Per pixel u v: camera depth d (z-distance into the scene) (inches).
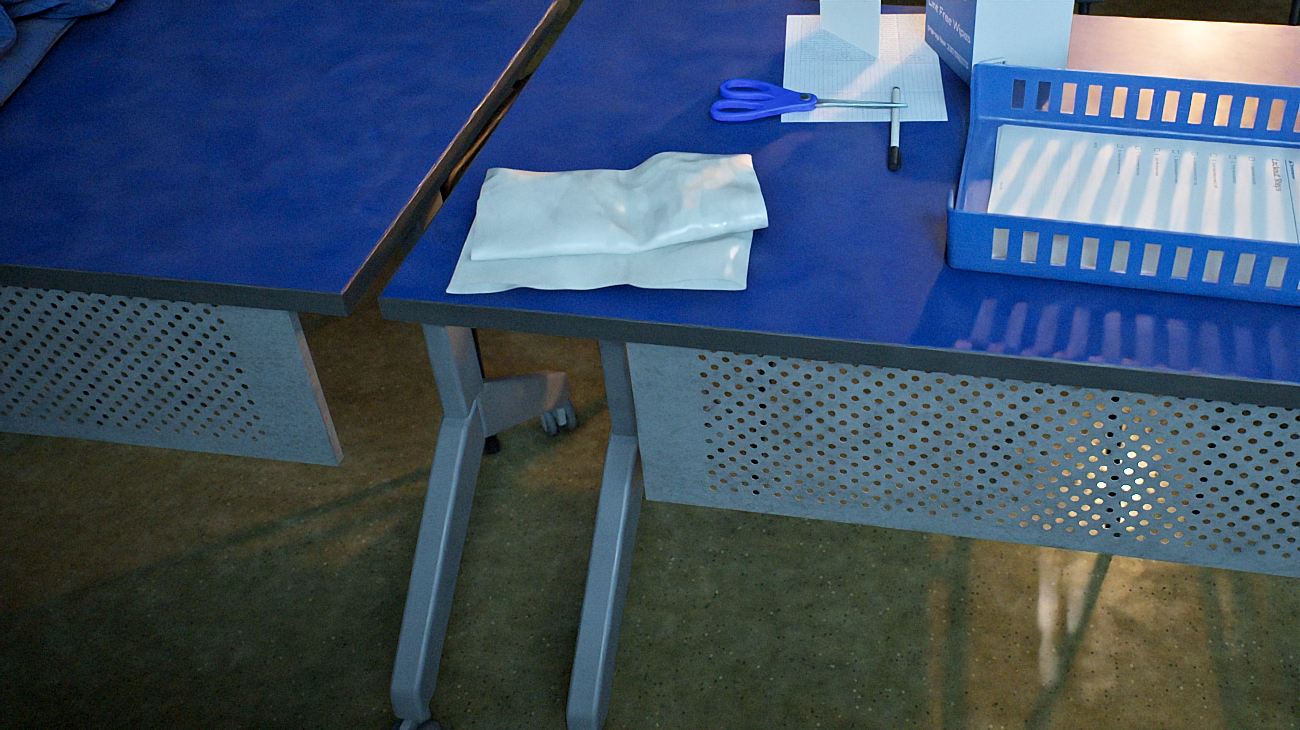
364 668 64.17
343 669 64.15
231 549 70.56
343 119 50.89
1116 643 64.38
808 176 46.88
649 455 51.83
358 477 74.65
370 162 48.25
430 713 60.09
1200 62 53.32
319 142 49.50
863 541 69.90
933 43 54.47
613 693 62.64
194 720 62.12
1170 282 40.57
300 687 63.39
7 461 76.49
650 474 52.49
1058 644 64.38
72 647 65.75
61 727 62.16
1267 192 44.87
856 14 54.18
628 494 58.52
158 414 55.36
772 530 70.65
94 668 64.70
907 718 61.20
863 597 66.90
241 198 46.45
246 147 49.31
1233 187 45.16
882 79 52.71
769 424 49.65
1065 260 41.89
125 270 43.07
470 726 61.40
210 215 45.61
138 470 75.57
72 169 48.27
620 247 42.73
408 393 80.34
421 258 43.25
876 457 49.72
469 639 65.38
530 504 72.61
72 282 43.49
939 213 44.78
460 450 59.98
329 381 81.43
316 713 62.20
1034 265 41.25
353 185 46.99
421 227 53.93
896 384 47.30
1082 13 73.24
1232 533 48.84
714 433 50.46
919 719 61.15
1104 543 50.36
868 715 61.37
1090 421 46.74
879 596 66.93
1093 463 47.94
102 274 43.03
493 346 83.80
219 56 55.45
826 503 51.74
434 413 78.82
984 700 61.90
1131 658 63.66
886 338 39.36
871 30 53.77
